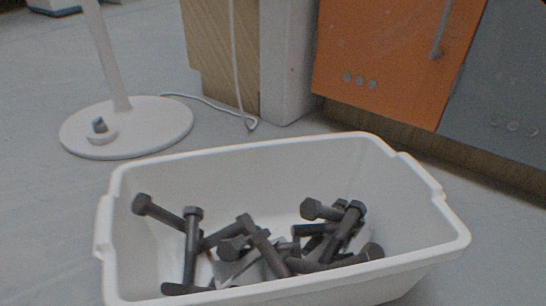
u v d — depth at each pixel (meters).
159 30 1.343
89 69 1.063
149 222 0.497
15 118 0.844
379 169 0.476
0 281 0.492
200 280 0.485
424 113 0.606
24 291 0.479
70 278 0.494
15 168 0.691
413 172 0.411
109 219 0.354
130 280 0.362
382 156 0.464
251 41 0.705
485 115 0.543
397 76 0.599
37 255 0.526
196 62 0.853
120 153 0.694
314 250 0.484
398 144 0.731
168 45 1.210
